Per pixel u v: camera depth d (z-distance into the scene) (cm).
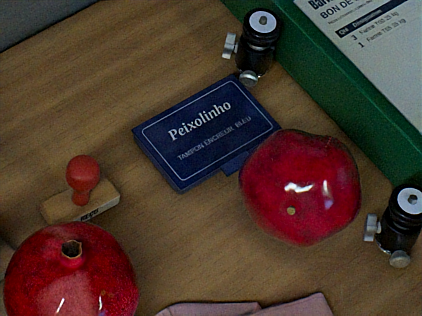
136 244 97.6
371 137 103.8
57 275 85.3
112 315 85.9
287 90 109.0
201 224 99.5
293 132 96.7
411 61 112.2
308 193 93.3
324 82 106.0
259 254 98.4
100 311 85.4
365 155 105.7
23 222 97.6
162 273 96.3
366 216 98.2
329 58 103.9
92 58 108.5
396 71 111.3
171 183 100.8
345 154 95.4
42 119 103.9
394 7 116.1
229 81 107.0
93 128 103.9
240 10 112.3
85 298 85.2
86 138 103.2
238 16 113.0
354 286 97.7
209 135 103.2
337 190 93.8
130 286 87.4
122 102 106.0
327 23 113.8
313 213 93.5
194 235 98.8
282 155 94.4
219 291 96.0
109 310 85.7
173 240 98.3
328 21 113.9
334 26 113.7
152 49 110.0
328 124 107.3
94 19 111.3
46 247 86.8
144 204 100.0
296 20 113.8
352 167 95.5
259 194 94.5
